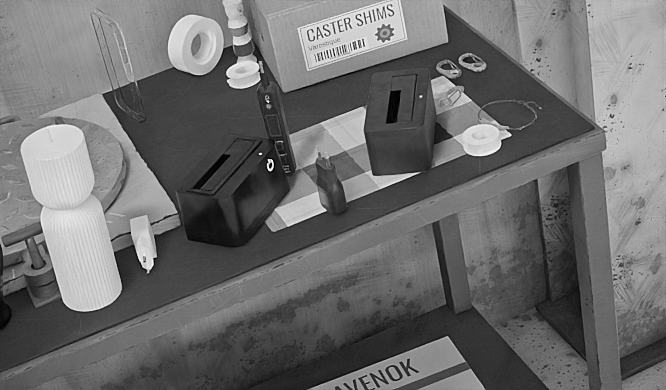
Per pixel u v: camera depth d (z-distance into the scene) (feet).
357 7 6.304
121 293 5.410
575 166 5.836
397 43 6.452
